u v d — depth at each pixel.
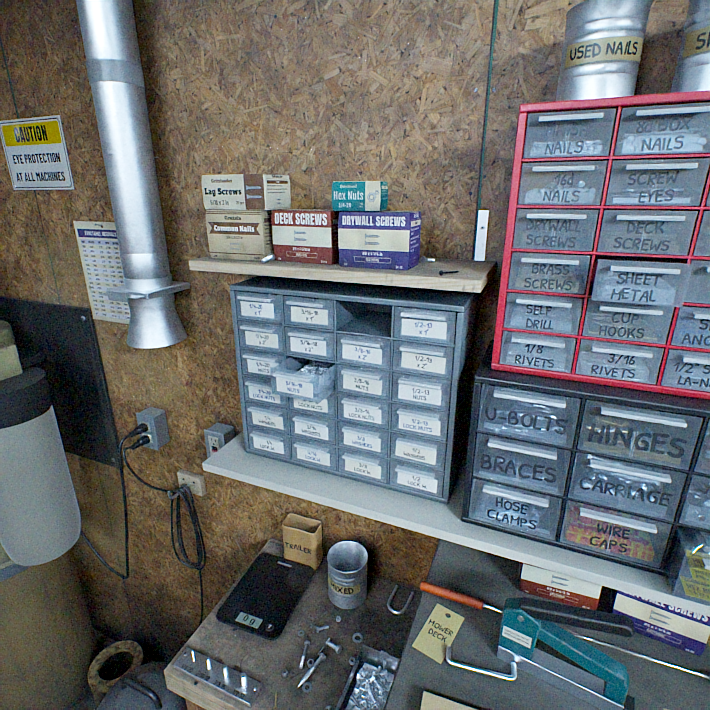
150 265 1.036
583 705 0.630
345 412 0.871
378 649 0.997
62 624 1.579
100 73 0.897
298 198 0.947
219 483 1.334
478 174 0.795
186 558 1.430
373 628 1.044
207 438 1.215
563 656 0.696
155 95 1.008
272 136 0.927
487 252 0.830
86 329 1.339
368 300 0.776
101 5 0.862
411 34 0.769
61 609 1.569
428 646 0.711
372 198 0.738
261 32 0.870
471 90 0.759
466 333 0.775
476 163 0.791
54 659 1.569
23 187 1.271
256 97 0.915
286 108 0.897
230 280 1.085
